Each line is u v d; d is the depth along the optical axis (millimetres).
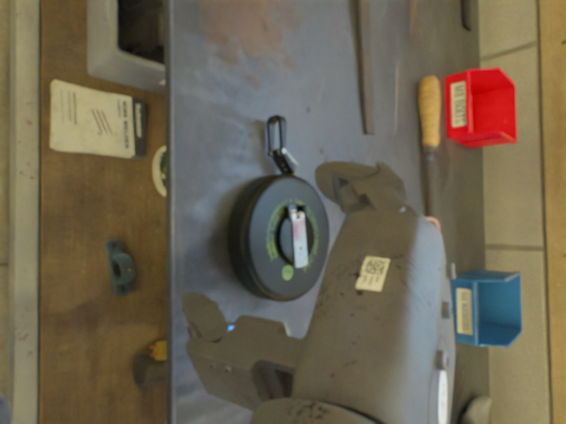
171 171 247
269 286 274
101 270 877
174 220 247
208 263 266
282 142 295
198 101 264
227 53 284
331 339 107
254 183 285
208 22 272
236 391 142
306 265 305
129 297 923
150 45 921
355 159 411
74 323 832
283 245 279
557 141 685
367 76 419
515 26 735
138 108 938
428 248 125
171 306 244
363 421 85
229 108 284
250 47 301
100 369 869
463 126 596
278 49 326
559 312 681
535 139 709
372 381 96
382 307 106
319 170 222
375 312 106
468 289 589
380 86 457
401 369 97
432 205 536
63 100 815
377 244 124
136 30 898
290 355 129
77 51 853
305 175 347
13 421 748
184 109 255
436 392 105
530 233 713
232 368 134
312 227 305
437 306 115
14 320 754
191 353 145
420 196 534
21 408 758
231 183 283
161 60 946
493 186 758
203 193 264
